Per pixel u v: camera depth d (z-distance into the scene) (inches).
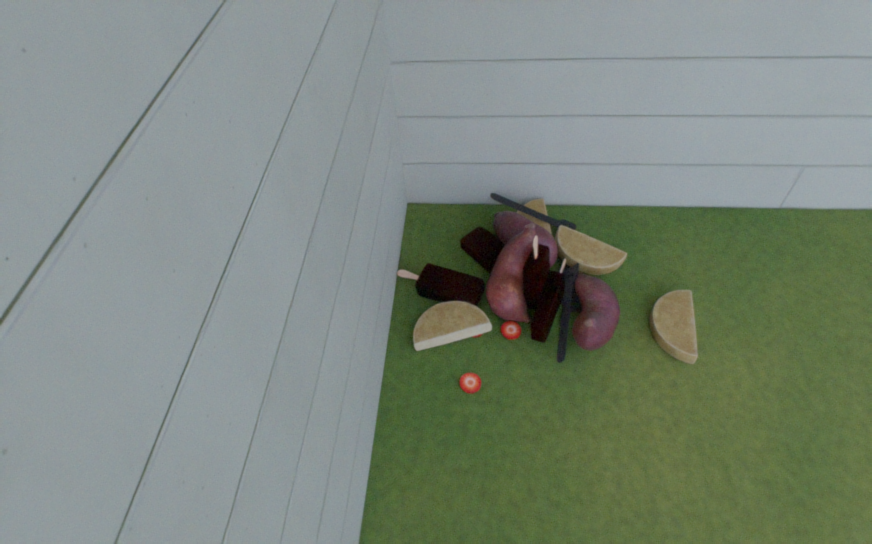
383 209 34.51
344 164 24.29
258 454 15.18
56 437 7.74
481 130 39.34
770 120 36.28
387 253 36.38
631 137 38.53
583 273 38.33
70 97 7.90
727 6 30.74
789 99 34.91
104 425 8.77
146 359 9.90
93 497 8.52
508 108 37.65
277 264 16.39
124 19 9.06
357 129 26.72
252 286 14.59
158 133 10.14
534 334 35.33
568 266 39.86
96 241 8.53
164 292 10.45
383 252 34.83
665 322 35.23
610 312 34.33
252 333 14.64
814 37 31.57
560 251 39.86
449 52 34.77
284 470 17.30
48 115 7.49
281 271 16.74
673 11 31.30
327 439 22.36
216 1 12.23
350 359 26.23
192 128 11.35
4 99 6.77
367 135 29.13
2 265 6.80
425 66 35.73
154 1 9.89
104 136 8.66
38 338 7.40
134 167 9.45
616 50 33.54
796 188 40.62
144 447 9.87
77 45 8.00
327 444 22.37
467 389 34.15
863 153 37.54
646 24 32.07
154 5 9.89
